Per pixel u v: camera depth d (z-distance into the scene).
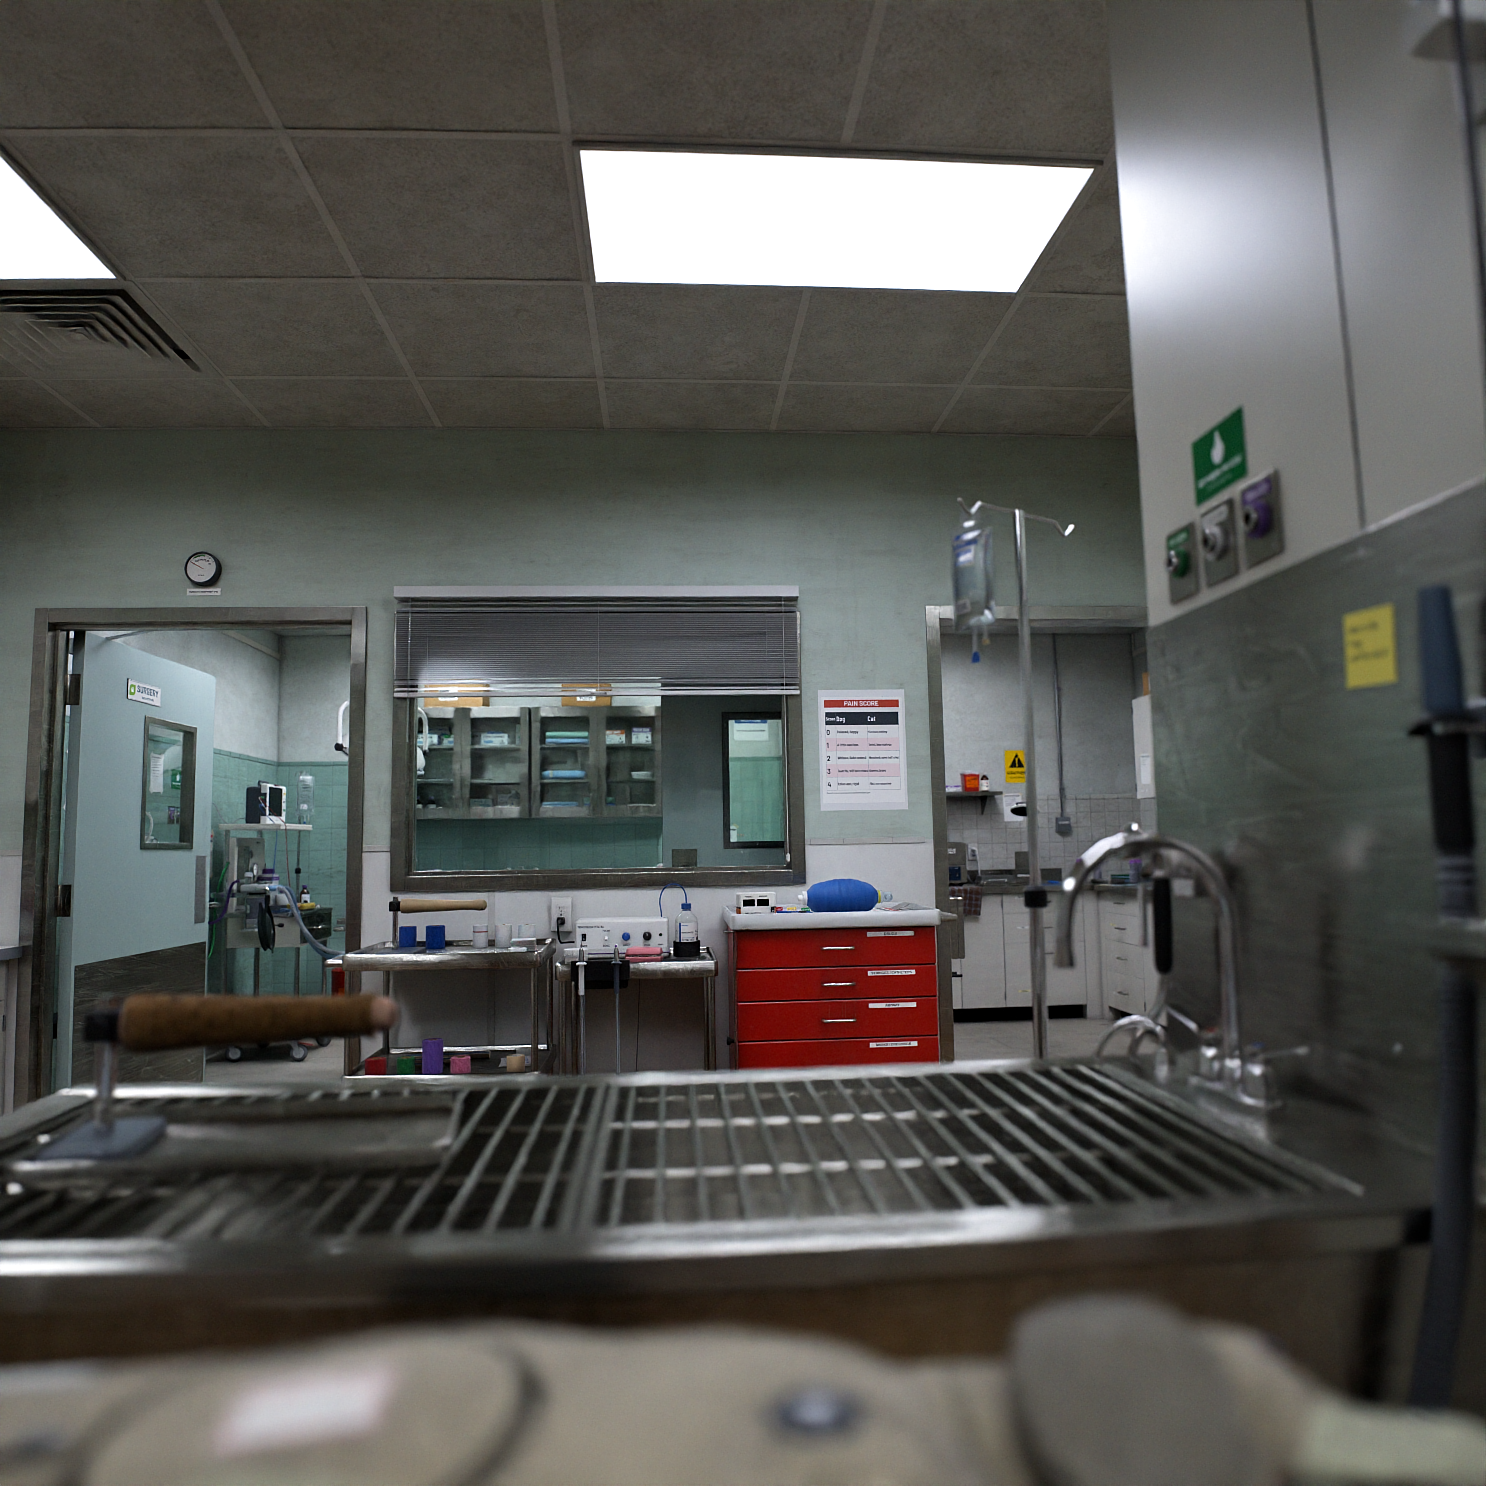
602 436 3.902
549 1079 1.380
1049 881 7.460
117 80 2.043
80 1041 3.744
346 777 7.418
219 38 1.947
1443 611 0.911
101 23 1.894
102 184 2.371
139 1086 1.350
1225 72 1.315
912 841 3.828
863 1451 0.305
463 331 3.130
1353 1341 0.838
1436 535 0.963
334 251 2.685
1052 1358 0.397
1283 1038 1.217
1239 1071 1.193
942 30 1.974
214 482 3.779
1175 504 1.478
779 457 3.944
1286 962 1.211
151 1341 0.772
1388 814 1.034
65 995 3.691
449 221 2.569
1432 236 0.961
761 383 3.525
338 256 2.709
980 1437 0.373
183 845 4.540
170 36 1.935
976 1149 1.398
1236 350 1.310
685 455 3.918
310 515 3.792
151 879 4.274
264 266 2.743
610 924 3.526
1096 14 1.934
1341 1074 1.108
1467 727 0.889
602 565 3.852
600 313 3.041
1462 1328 0.846
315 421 3.760
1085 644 7.919
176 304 2.918
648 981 3.712
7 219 2.466
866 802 3.833
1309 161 1.147
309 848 7.349
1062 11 1.927
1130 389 3.605
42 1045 3.574
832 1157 1.383
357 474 3.820
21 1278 0.751
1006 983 7.037
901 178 2.414
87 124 2.166
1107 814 7.797
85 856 3.806
